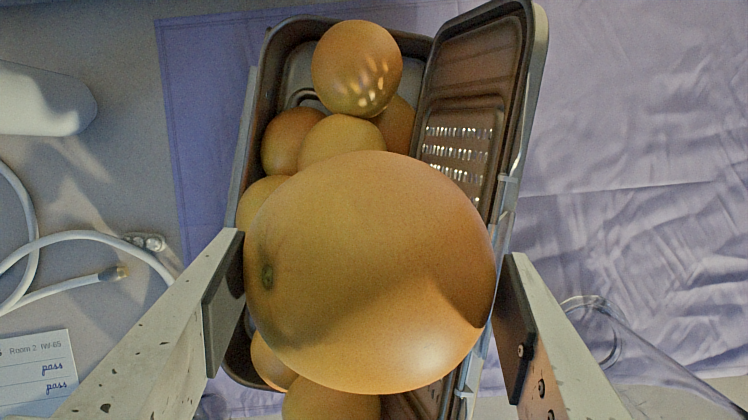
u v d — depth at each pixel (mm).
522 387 132
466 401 289
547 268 511
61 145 503
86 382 100
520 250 510
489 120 310
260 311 138
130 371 103
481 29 339
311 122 437
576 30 490
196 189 506
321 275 126
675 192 504
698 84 494
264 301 136
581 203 505
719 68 493
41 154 504
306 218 130
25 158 505
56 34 494
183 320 117
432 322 131
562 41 491
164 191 507
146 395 98
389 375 135
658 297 514
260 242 139
